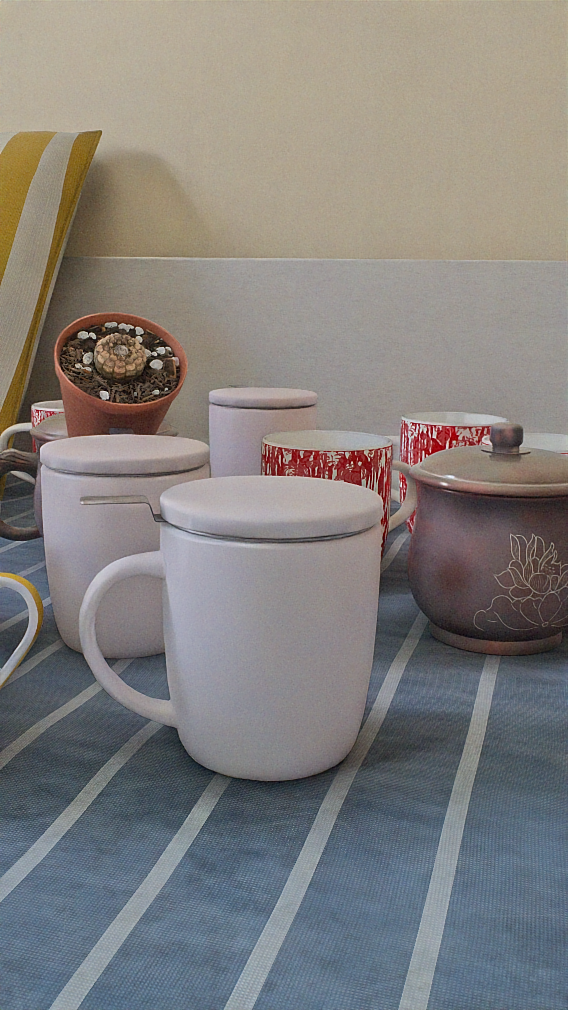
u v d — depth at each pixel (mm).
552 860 341
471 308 955
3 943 297
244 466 792
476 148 966
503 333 952
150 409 594
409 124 979
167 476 500
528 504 504
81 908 314
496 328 952
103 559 499
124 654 517
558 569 513
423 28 959
